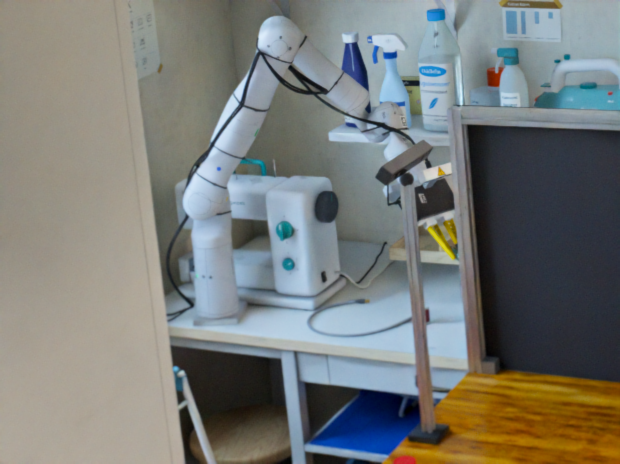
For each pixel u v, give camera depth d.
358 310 3.471
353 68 3.642
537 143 2.881
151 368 1.175
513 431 2.744
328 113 3.938
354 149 3.926
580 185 2.860
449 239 3.623
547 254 2.919
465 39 3.725
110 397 1.126
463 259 2.969
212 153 3.374
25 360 1.038
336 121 3.932
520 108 2.875
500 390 2.920
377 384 3.286
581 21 3.585
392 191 3.336
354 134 3.623
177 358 3.776
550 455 2.641
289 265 3.478
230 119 3.322
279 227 3.451
